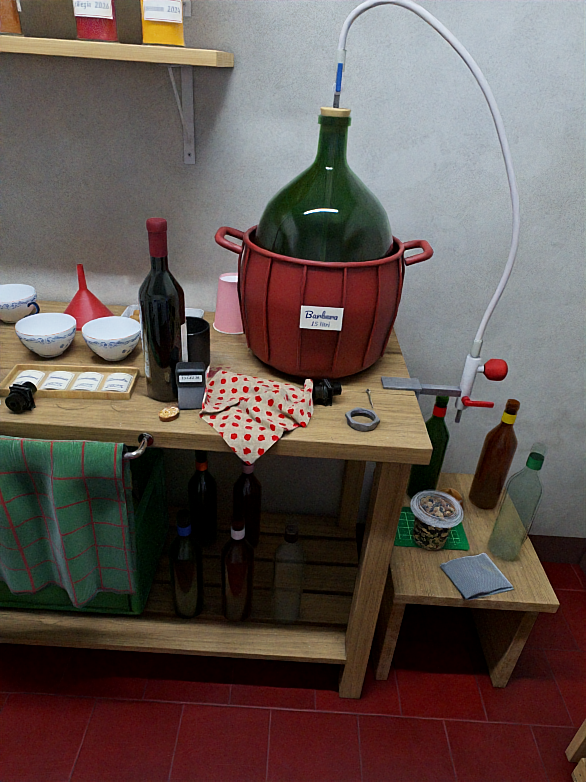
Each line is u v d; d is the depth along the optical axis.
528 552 1.261
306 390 0.935
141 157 1.124
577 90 1.040
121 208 1.178
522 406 1.406
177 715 1.233
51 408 0.902
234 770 1.144
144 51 0.840
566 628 1.491
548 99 1.049
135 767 1.138
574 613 1.535
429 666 1.371
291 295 0.911
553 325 1.288
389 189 1.142
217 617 1.292
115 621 1.258
